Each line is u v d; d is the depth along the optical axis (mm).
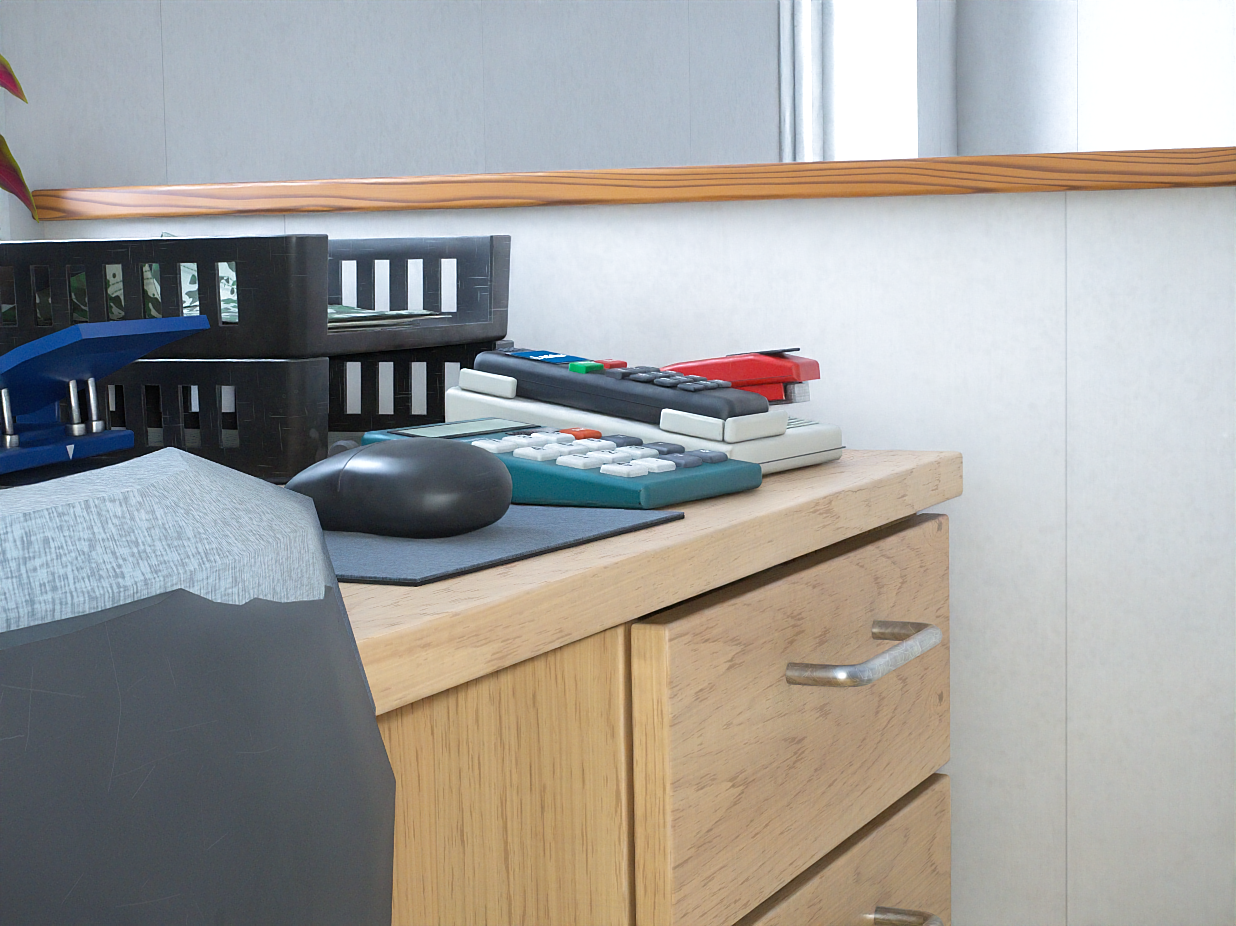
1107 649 1326
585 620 840
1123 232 1301
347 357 1460
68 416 1246
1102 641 1327
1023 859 1359
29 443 1104
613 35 2491
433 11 2120
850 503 1122
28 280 1248
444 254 1426
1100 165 1286
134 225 1578
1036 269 1323
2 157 1187
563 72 2378
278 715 384
